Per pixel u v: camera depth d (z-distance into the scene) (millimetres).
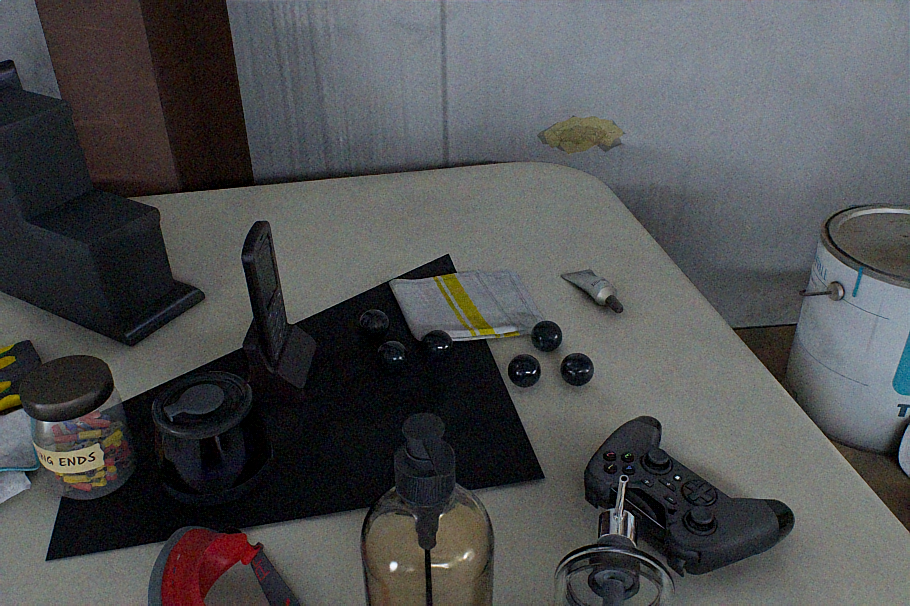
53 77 1472
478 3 1287
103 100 1163
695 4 1232
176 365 822
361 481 683
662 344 847
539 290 935
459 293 920
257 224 731
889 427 791
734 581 601
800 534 637
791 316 1482
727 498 615
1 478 672
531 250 1012
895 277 726
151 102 1152
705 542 581
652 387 789
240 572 610
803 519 650
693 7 1235
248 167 1467
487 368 811
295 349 794
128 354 838
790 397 786
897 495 763
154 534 639
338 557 621
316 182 1181
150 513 657
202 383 677
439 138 1418
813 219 1376
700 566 583
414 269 975
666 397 776
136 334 849
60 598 592
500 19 1294
